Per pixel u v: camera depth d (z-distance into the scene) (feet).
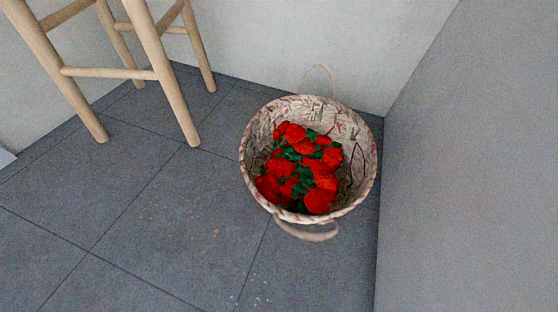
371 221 1.525
